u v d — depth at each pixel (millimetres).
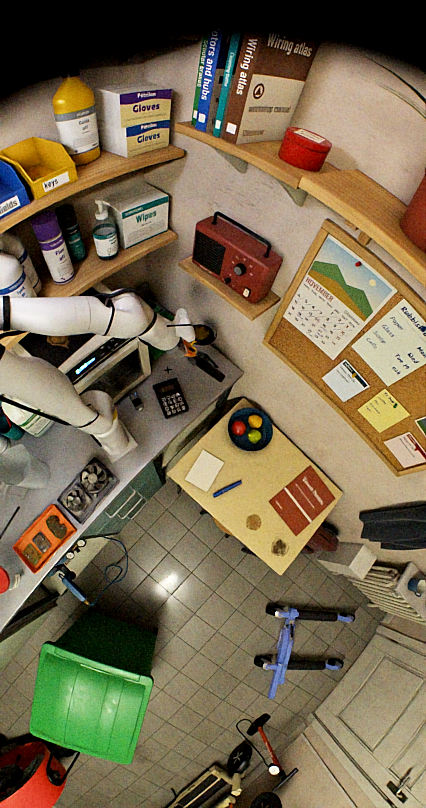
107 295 431
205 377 1080
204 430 1844
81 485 858
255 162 294
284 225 511
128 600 1686
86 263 612
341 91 203
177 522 1840
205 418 1461
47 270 584
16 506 848
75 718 814
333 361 763
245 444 1237
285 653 1697
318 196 278
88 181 355
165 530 1815
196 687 1671
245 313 682
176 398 1012
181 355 699
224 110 233
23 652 1443
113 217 552
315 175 271
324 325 677
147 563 1754
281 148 282
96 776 1351
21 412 649
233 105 221
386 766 1026
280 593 1909
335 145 296
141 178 566
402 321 515
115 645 1189
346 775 1135
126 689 915
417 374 592
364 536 1275
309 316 686
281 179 302
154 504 1826
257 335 910
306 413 1078
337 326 652
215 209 568
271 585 1905
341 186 279
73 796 1253
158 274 955
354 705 1584
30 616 1155
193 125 280
